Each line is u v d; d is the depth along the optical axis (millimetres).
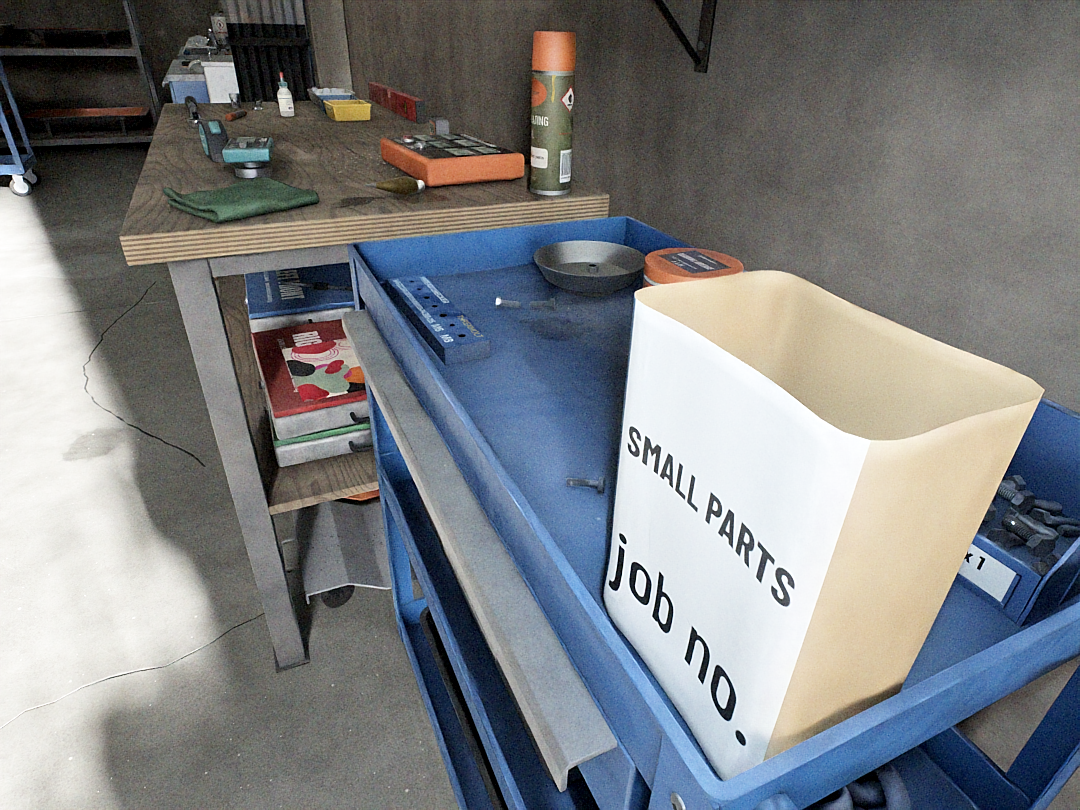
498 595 413
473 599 427
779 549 234
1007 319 548
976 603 405
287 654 1291
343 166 1213
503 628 391
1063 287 506
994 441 220
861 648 257
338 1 2706
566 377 651
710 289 318
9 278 3153
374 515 1626
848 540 213
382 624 1404
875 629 255
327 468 1218
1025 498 448
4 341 2556
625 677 304
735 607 269
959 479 224
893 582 241
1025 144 511
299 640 1287
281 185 991
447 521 474
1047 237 509
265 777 1116
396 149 1154
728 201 831
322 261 959
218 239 851
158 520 1675
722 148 822
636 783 328
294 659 1305
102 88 6306
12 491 1763
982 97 533
